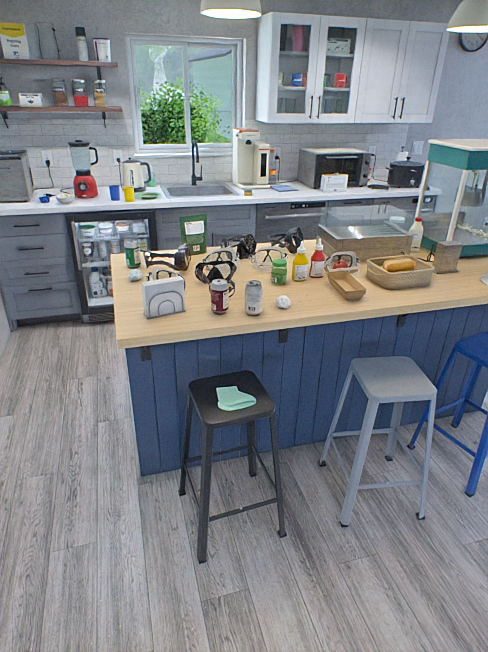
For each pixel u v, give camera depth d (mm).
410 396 1691
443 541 1880
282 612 1614
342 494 2083
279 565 1771
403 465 2250
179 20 3239
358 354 2176
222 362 1972
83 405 2609
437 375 2399
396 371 1828
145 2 3136
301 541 1866
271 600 1651
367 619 1599
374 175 4218
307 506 2020
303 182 3821
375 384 1745
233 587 1690
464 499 2073
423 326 2206
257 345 1982
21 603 1622
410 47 3454
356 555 1815
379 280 1935
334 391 2243
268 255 2099
